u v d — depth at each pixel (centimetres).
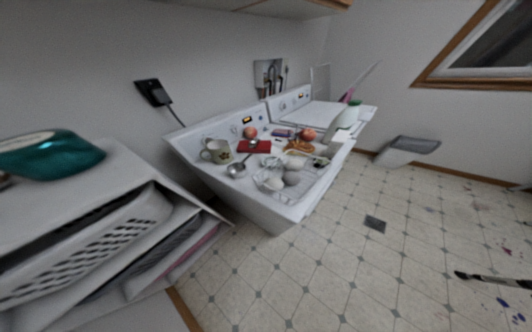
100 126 47.7
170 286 87.8
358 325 71.6
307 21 91.9
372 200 127.9
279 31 79.9
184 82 58.9
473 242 96.1
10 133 35.9
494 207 114.0
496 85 90.7
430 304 75.3
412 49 99.0
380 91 126.2
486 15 76.6
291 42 92.3
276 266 94.1
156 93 48.1
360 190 137.6
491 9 74.8
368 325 71.4
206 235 85.8
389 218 113.6
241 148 63.6
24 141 28.0
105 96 44.5
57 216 23.2
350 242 102.0
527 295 75.2
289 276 89.4
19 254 42.6
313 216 120.1
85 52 37.1
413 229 105.7
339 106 102.1
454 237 99.4
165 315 68.9
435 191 130.2
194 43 53.6
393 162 148.7
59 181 30.7
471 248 93.5
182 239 76.6
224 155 54.7
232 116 67.4
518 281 63.4
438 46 92.3
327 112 94.5
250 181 50.5
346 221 114.5
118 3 36.5
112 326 51.2
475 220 107.3
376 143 164.0
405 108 125.5
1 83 31.5
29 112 36.2
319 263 93.5
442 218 110.4
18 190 29.3
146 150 63.7
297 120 87.7
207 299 83.8
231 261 98.4
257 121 82.0
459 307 73.7
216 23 55.1
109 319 52.5
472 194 124.8
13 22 28.8
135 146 59.3
